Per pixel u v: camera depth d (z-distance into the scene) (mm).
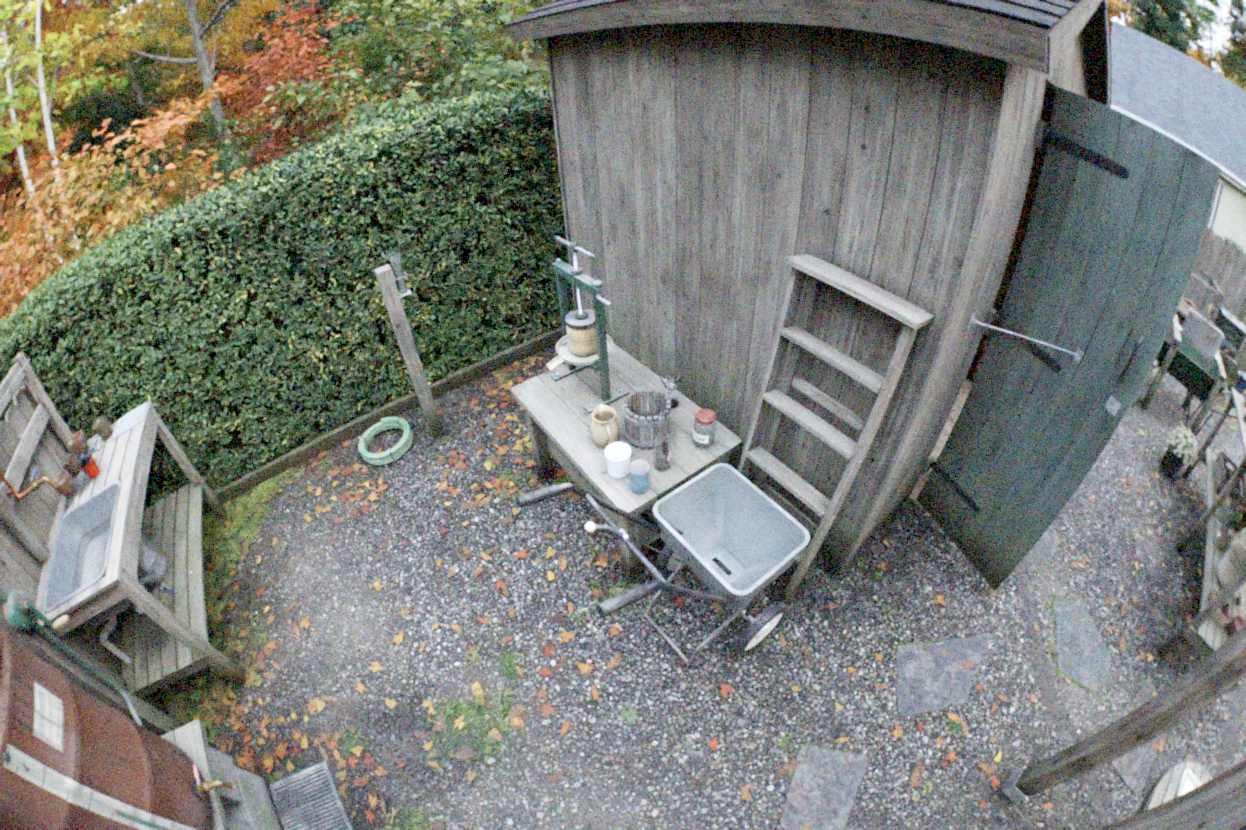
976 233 919
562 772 1428
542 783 1404
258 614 1881
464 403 2928
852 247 1275
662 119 1655
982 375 1592
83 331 1558
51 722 467
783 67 1143
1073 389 1193
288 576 2054
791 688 1595
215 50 9184
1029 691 1348
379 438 2751
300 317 2402
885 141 1021
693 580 1980
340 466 2591
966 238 961
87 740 559
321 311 2489
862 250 1250
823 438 1450
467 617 1908
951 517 1914
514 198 2800
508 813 1323
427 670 1731
